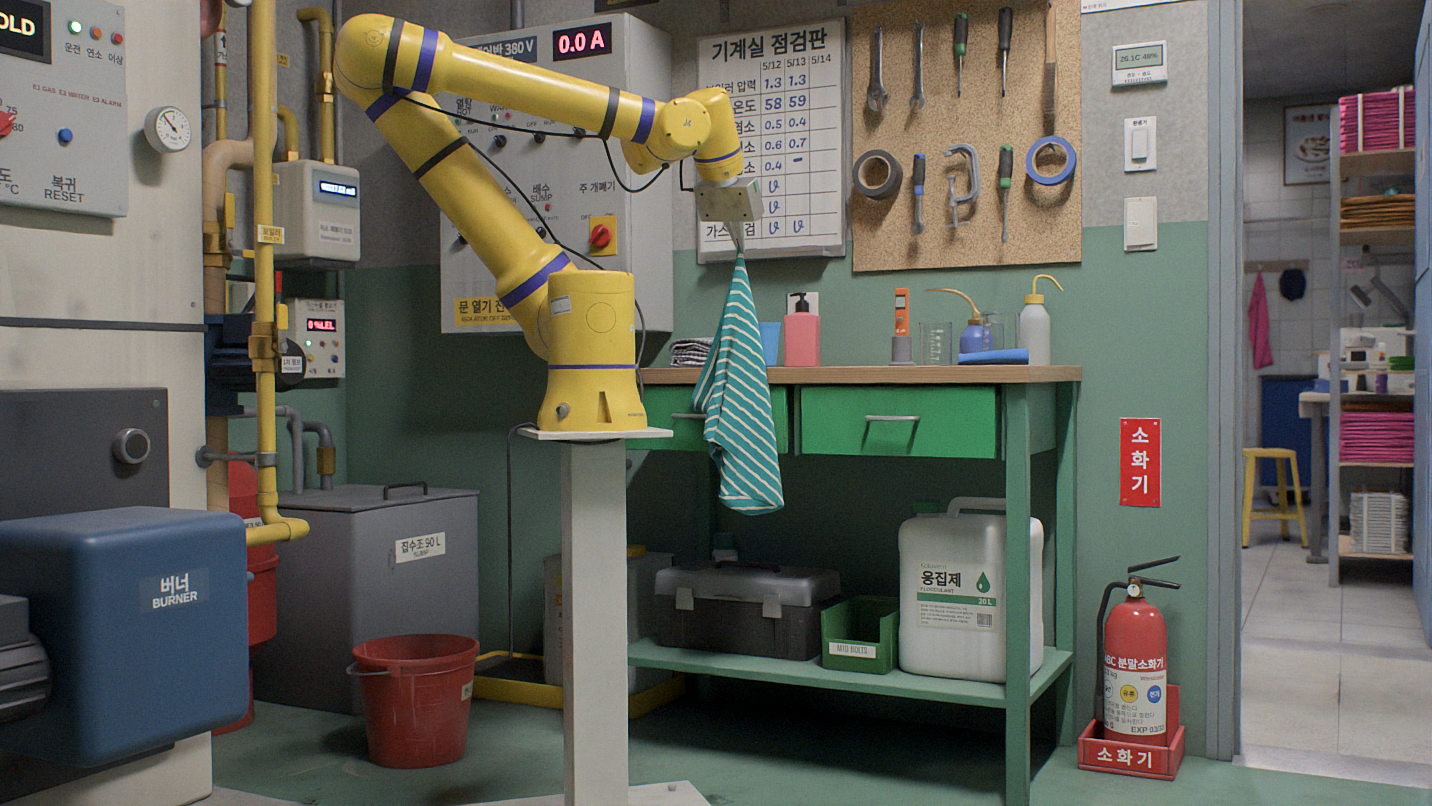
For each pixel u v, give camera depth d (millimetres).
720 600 2864
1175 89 2772
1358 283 8096
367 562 3194
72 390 2037
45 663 1680
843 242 3122
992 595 2562
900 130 3048
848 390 2574
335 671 3181
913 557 2642
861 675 2648
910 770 2704
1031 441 2640
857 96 3096
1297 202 8249
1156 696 2677
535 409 3571
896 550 3091
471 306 3366
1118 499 2847
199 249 2286
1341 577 5158
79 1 2025
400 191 3779
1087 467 2877
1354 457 4913
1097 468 2866
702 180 2635
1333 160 4884
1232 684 2736
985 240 2960
